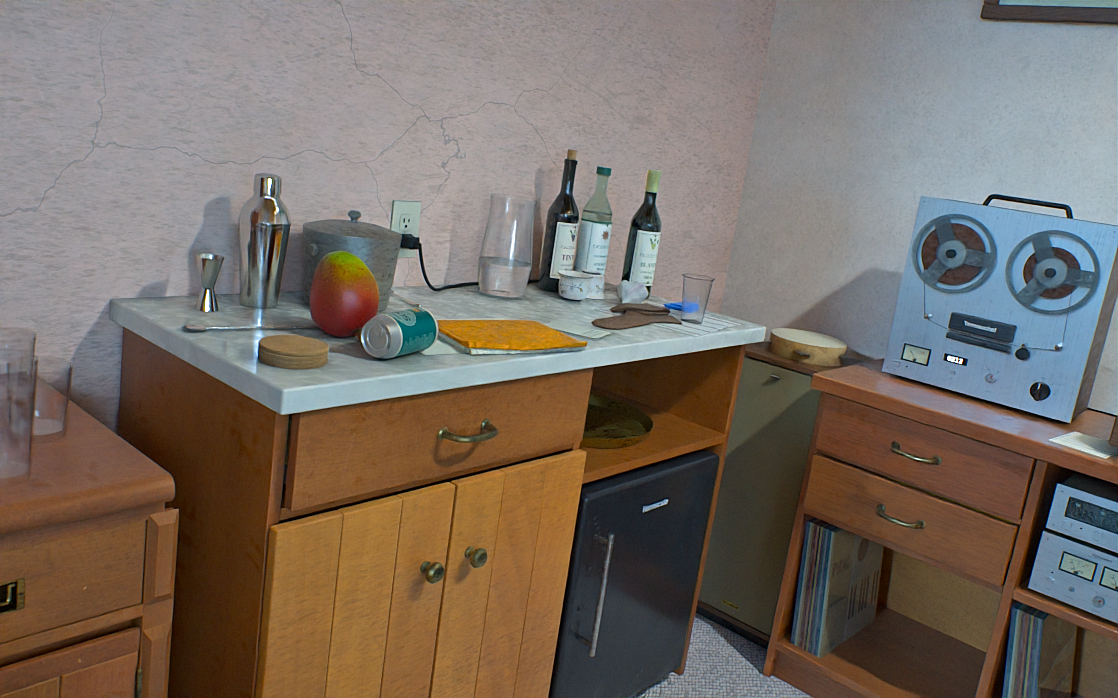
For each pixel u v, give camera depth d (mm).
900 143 2519
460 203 2015
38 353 1446
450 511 1480
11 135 1346
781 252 2774
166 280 1570
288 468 1247
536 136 2137
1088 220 2230
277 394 1186
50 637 1095
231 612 1328
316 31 1663
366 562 1372
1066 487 1850
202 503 1367
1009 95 2331
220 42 1539
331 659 1368
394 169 1864
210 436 1339
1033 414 2054
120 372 1550
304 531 1273
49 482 1078
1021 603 1963
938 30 2436
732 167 2779
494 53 1983
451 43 1892
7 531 1007
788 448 2332
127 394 1515
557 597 1758
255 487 1264
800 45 2696
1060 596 1866
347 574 1350
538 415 1585
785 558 2356
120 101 1445
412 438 1380
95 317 1497
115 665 1167
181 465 1404
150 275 1547
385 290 1671
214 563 1353
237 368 1249
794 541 2238
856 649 2305
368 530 1360
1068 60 2239
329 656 1364
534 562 1678
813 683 2247
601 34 2215
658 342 1779
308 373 1260
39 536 1056
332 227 1620
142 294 1545
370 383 1280
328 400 1234
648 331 1850
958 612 2424
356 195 1811
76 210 1436
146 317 1425
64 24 1362
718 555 2485
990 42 2353
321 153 1731
